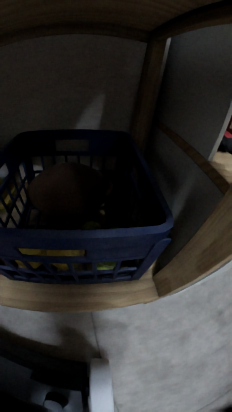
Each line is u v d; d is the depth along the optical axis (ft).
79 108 1.393
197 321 1.195
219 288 1.533
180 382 0.549
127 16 0.550
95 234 0.542
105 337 1.023
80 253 0.996
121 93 1.377
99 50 0.998
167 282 0.920
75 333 0.996
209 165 0.870
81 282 0.981
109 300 0.969
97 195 1.284
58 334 0.937
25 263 0.654
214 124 0.777
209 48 0.596
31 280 0.883
